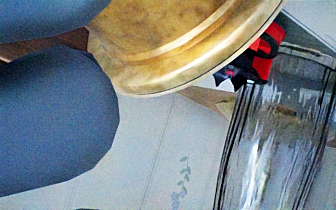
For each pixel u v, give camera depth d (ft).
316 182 4.249
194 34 0.809
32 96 0.351
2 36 0.304
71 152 0.361
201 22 0.806
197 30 0.808
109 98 0.376
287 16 1.463
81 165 0.373
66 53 0.374
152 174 3.101
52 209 2.689
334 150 4.376
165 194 3.185
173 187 3.221
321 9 1.336
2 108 0.348
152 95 0.855
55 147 0.355
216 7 0.801
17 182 0.363
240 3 0.806
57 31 0.313
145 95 0.863
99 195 2.871
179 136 3.209
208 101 2.928
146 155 3.057
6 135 0.347
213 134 3.399
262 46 1.591
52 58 0.368
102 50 0.952
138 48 0.843
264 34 1.469
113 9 0.792
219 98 2.771
